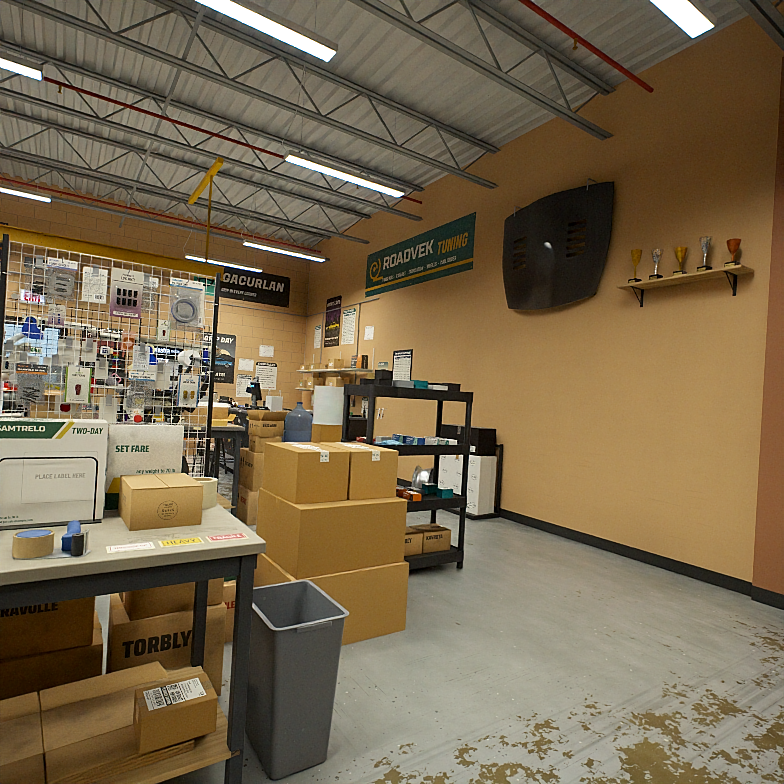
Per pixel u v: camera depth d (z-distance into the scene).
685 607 3.233
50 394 4.027
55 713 1.492
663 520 4.028
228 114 5.450
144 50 3.788
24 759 1.306
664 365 4.085
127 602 1.892
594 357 4.628
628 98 4.476
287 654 1.578
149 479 1.628
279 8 3.948
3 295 2.541
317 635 1.632
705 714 2.085
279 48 4.408
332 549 2.447
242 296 9.463
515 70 4.514
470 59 3.674
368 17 3.987
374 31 4.083
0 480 1.431
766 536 3.382
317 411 5.236
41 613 1.703
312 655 1.627
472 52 4.315
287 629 1.558
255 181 7.251
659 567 4.036
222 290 9.255
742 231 3.661
